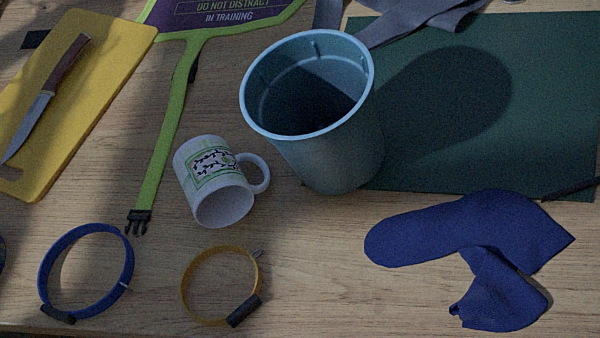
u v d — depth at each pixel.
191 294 1.059
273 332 0.995
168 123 1.232
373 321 0.963
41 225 1.201
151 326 1.051
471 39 1.142
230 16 1.317
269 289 1.029
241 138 1.176
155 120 1.247
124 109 1.280
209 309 1.039
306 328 0.985
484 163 1.029
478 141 1.049
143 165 1.205
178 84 1.256
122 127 1.260
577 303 0.903
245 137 1.175
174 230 1.123
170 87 1.275
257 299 1.008
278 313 1.007
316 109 1.110
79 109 1.299
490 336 0.912
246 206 1.095
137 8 1.403
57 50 1.394
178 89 1.253
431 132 1.078
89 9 1.441
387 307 0.968
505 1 1.156
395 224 1.022
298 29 1.260
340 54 1.030
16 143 1.291
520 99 1.064
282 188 1.107
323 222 1.058
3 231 1.217
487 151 1.037
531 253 0.942
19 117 1.330
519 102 1.062
